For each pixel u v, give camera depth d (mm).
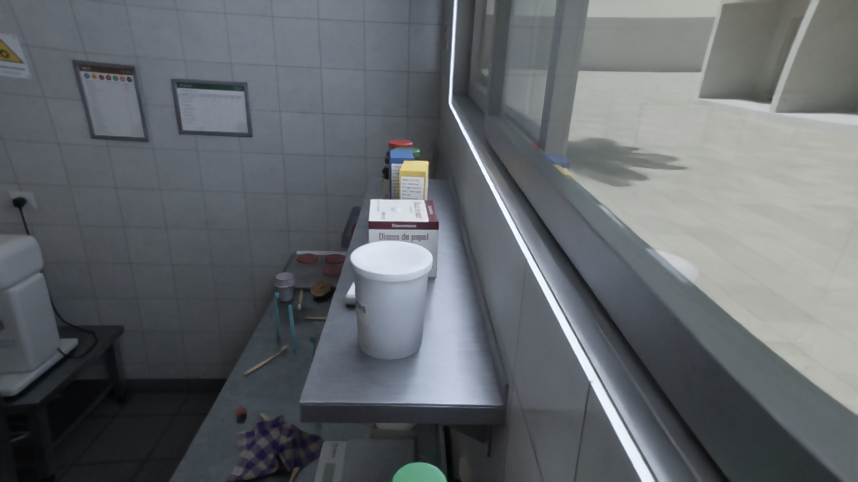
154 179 2537
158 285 2739
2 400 2087
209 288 2751
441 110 2194
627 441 295
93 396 2747
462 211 1189
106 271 2706
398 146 1447
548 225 514
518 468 552
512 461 583
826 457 188
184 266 2703
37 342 2352
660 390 290
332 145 2489
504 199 701
